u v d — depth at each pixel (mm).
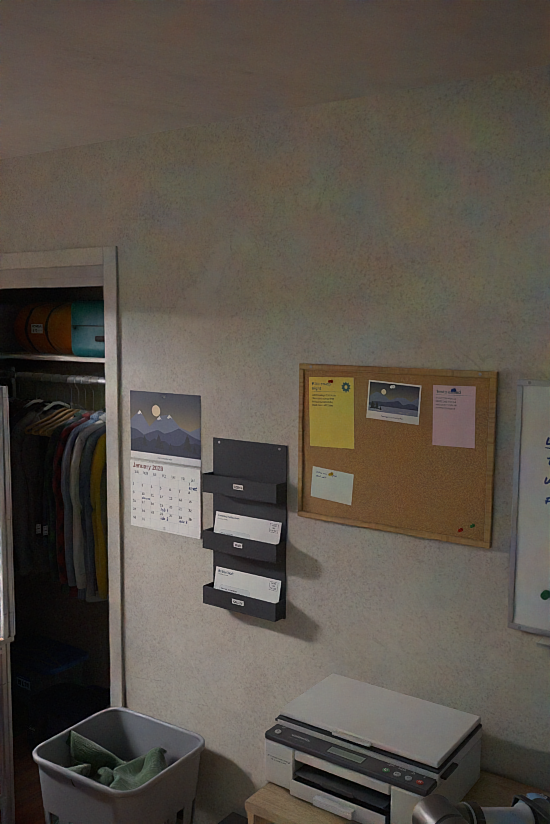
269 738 1941
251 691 2453
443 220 1973
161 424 2568
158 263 2517
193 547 2537
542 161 1826
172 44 1687
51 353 3615
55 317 3468
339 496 2198
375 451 2123
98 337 3170
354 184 2103
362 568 2191
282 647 2371
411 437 2060
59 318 3452
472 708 2042
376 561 2164
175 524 2567
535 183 1839
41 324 3503
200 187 2396
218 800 2571
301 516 2272
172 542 2587
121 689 2770
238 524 2411
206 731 2574
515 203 1869
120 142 2565
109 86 1993
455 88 1927
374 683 2201
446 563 2048
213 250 2388
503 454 1938
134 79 1934
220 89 2012
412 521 2079
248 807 1882
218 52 1735
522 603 1929
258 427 2350
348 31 1604
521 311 1883
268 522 2352
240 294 2346
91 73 1889
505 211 1884
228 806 2548
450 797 1822
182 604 2586
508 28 1581
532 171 1841
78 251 2701
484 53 1728
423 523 2062
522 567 1921
